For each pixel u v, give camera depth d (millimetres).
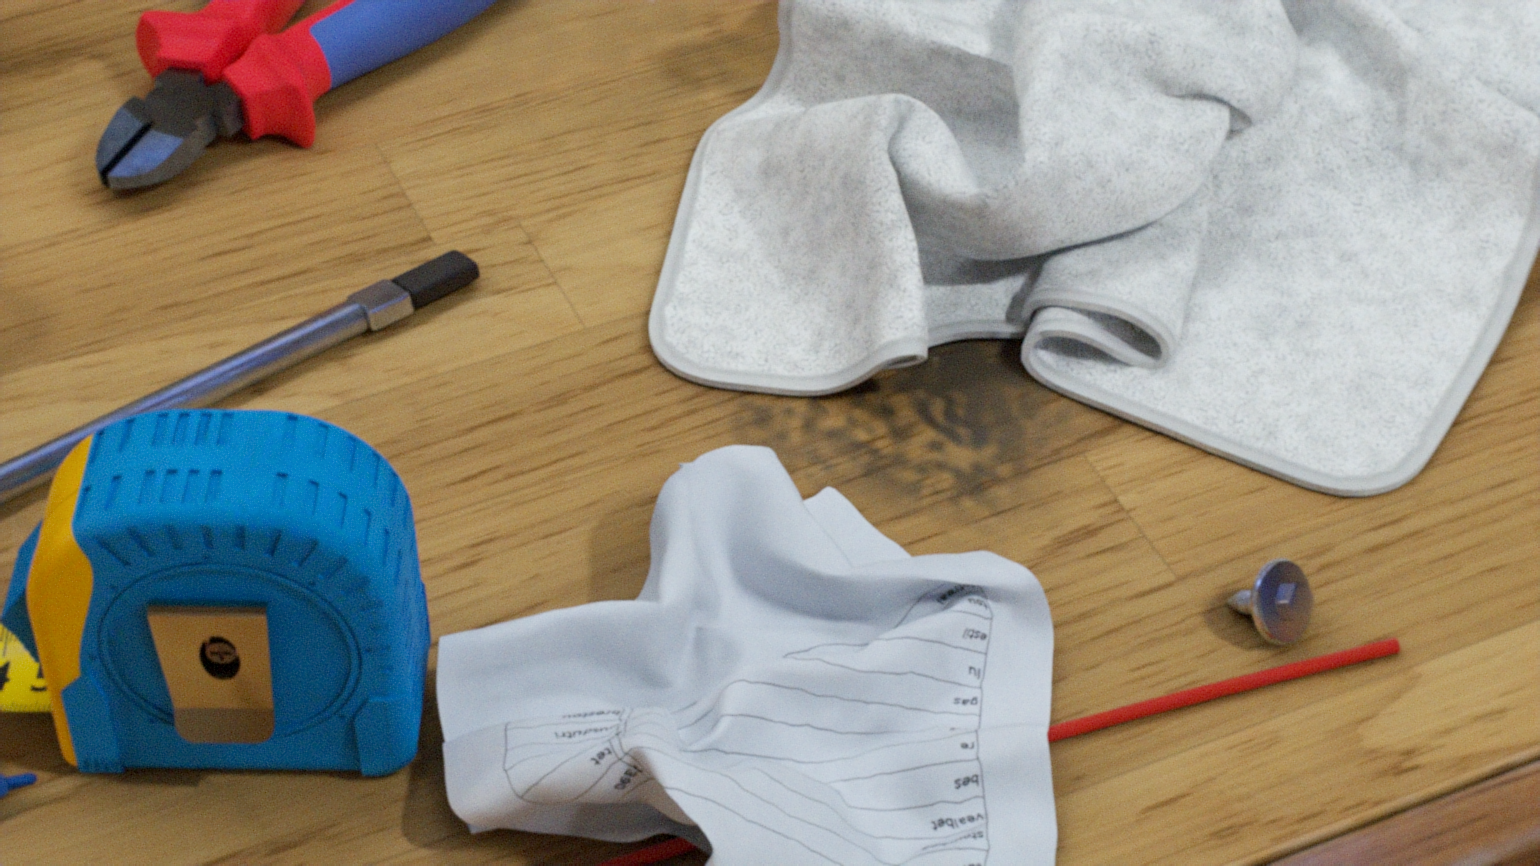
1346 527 773
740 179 851
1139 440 794
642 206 858
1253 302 824
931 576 738
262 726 702
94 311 831
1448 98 829
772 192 840
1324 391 801
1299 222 840
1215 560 766
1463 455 789
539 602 758
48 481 784
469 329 825
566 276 838
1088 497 781
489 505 781
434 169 869
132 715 709
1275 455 786
